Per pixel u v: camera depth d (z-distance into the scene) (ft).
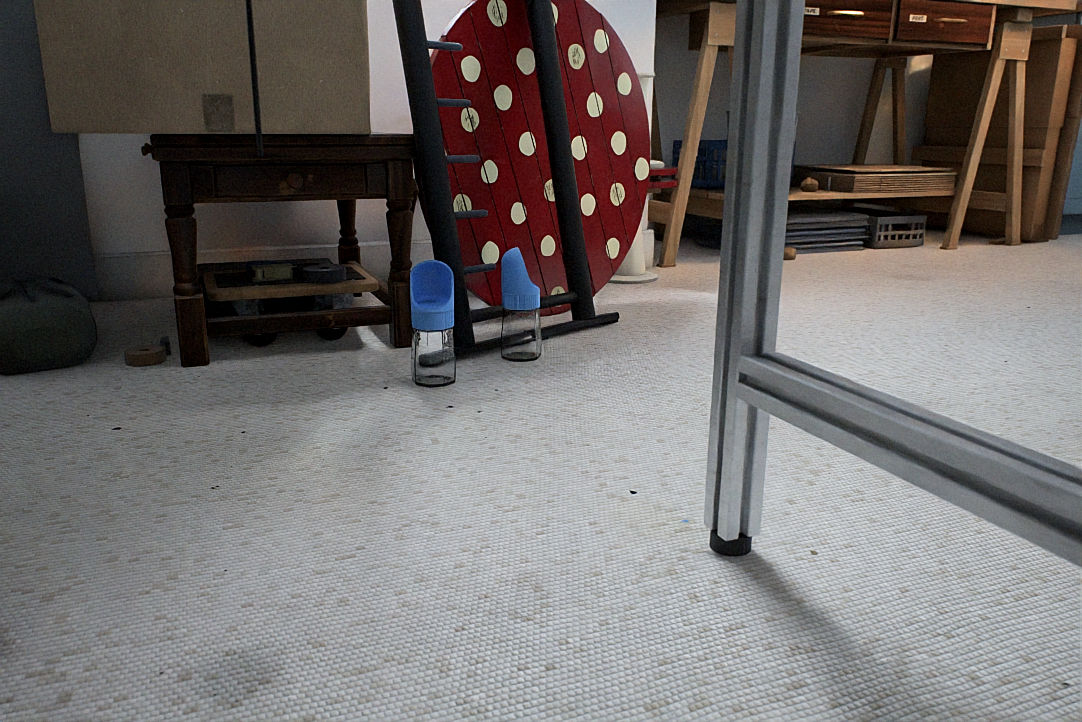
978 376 5.223
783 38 2.590
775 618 2.643
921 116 12.720
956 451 2.021
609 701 2.258
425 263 4.897
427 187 5.330
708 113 11.365
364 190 5.461
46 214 6.493
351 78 5.038
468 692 2.289
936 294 7.764
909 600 2.750
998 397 4.820
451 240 5.367
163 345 5.572
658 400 4.723
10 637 2.517
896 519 3.315
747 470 2.976
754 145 2.627
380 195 5.507
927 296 7.669
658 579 2.865
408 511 3.352
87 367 5.270
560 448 4.014
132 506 3.377
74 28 4.562
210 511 3.339
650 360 5.522
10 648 2.464
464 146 5.946
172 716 2.188
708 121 11.395
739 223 2.731
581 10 6.532
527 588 2.803
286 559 2.977
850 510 3.390
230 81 4.852
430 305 4.882
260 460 3.845
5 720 2.169
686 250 10.361
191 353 5.267
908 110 12.601
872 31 9.151
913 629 2.591
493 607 2.692
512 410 4.540
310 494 3.498
